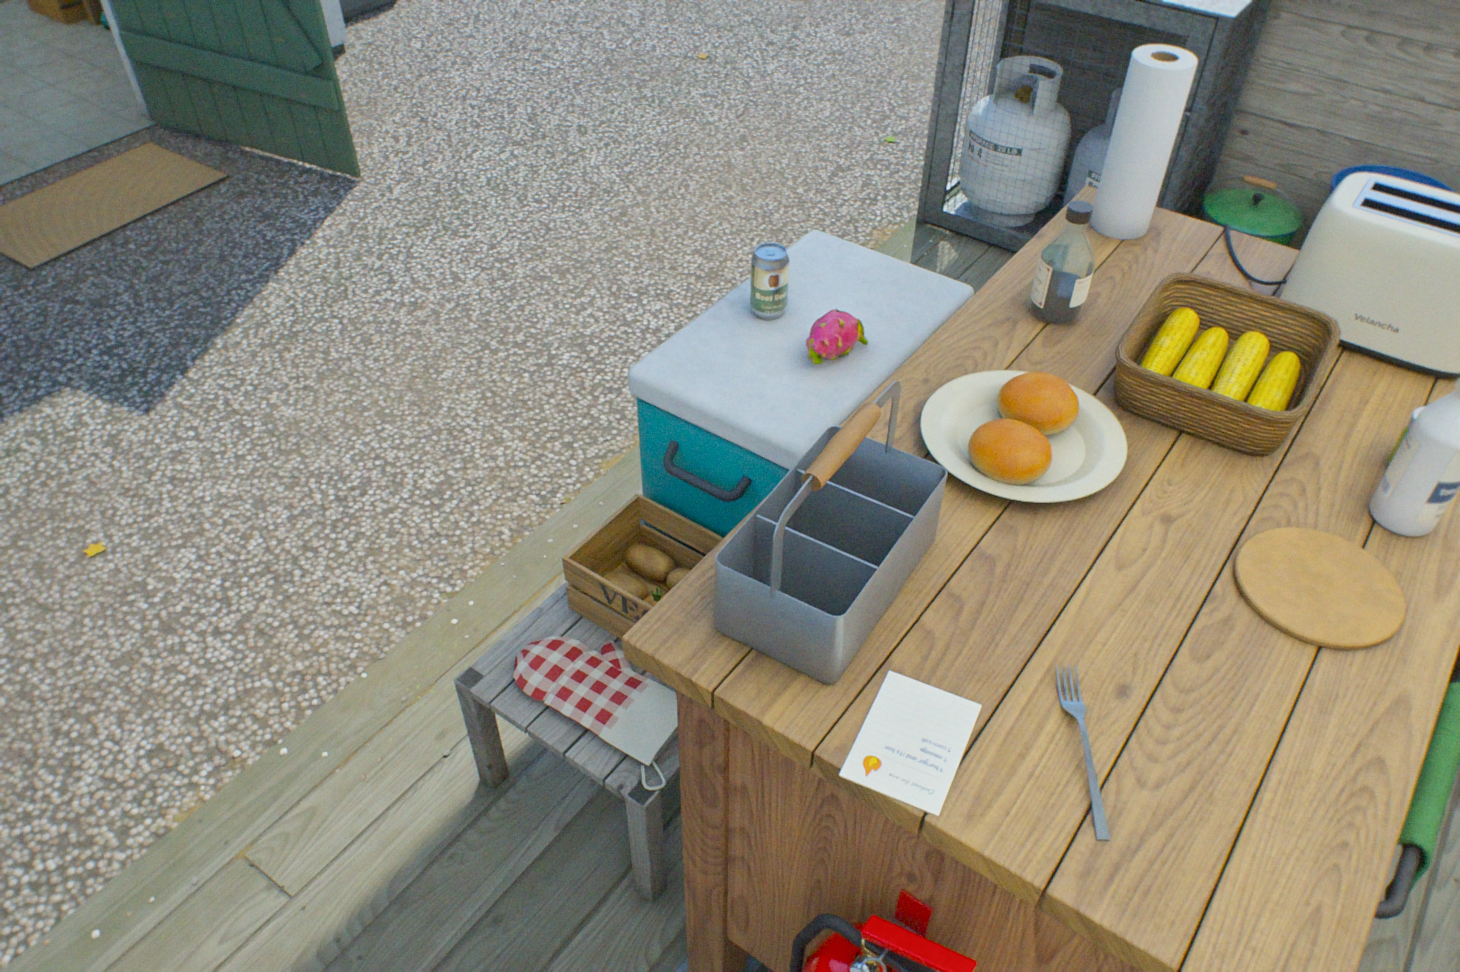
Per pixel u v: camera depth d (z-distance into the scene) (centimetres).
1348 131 306.6
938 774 108.1
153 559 245.9
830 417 176.4
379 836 197.5
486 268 333.3
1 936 184.0
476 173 376.4
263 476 265.8
